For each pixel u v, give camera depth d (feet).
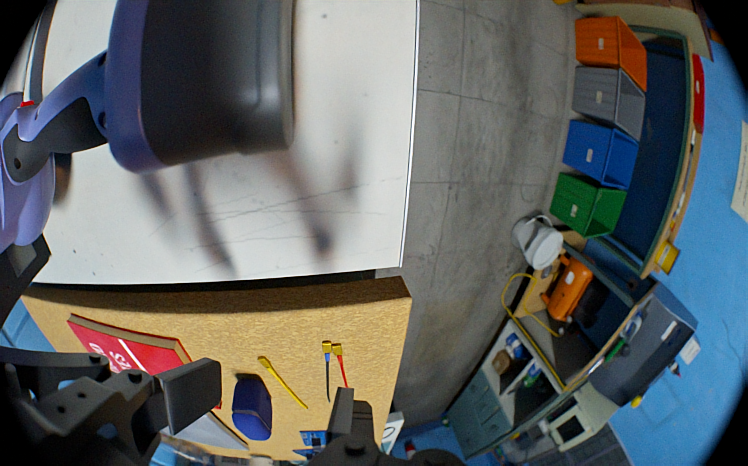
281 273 0.463
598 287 3.514
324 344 0.537
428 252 4.154
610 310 3.838
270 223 0.406
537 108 3.136
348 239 0.456
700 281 1.403
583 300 3.828
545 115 3.220
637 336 2.893
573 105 3.120
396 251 0.493
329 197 0.406
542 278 4.690
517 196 3.961
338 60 0.297
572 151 3.441
